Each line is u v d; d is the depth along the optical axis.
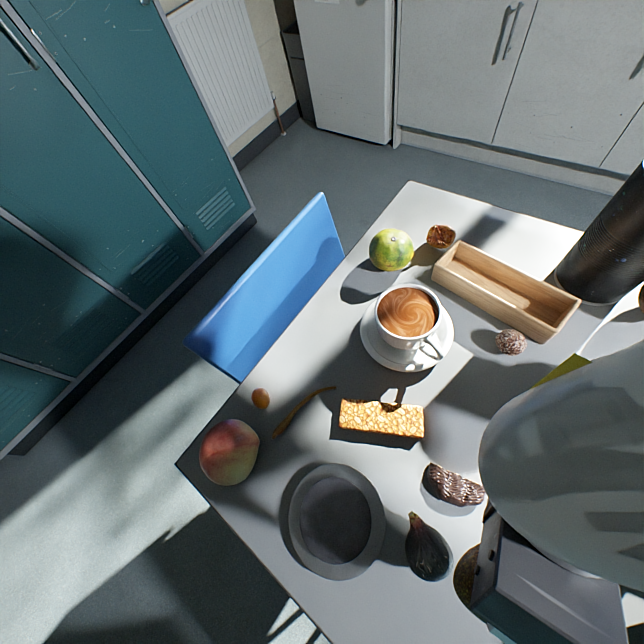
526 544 0.183
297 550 0.375
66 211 1.012
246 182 1.979
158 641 0.937
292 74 2.035
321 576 0.359
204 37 1.482
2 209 0.890
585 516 0.105
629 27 0.986
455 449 0.407
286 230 0.572
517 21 1.130
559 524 0.114
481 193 1.574
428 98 1.528
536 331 0.439
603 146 1.256
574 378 0.113
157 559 1.043
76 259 1.101
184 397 1.319
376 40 1.425
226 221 1.557
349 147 1.962
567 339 0.449
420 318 0.432
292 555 0.383
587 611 0.159
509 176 1.596
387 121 1.731
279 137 2.164
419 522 0.344
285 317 0.660
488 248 0.550
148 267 1.337
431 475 0.387
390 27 1.380
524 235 0.549
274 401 0.484
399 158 1.822
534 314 0.470
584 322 0.457
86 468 1.244
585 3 1.003
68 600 1.032
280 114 2.110
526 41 1.156
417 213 0.620
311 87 1.841
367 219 1.630
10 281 0.982
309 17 1.531
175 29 1.377
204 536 1.051
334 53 1.594
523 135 1.400
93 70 0.905
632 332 0.438
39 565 1.100
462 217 0.595
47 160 0.917
